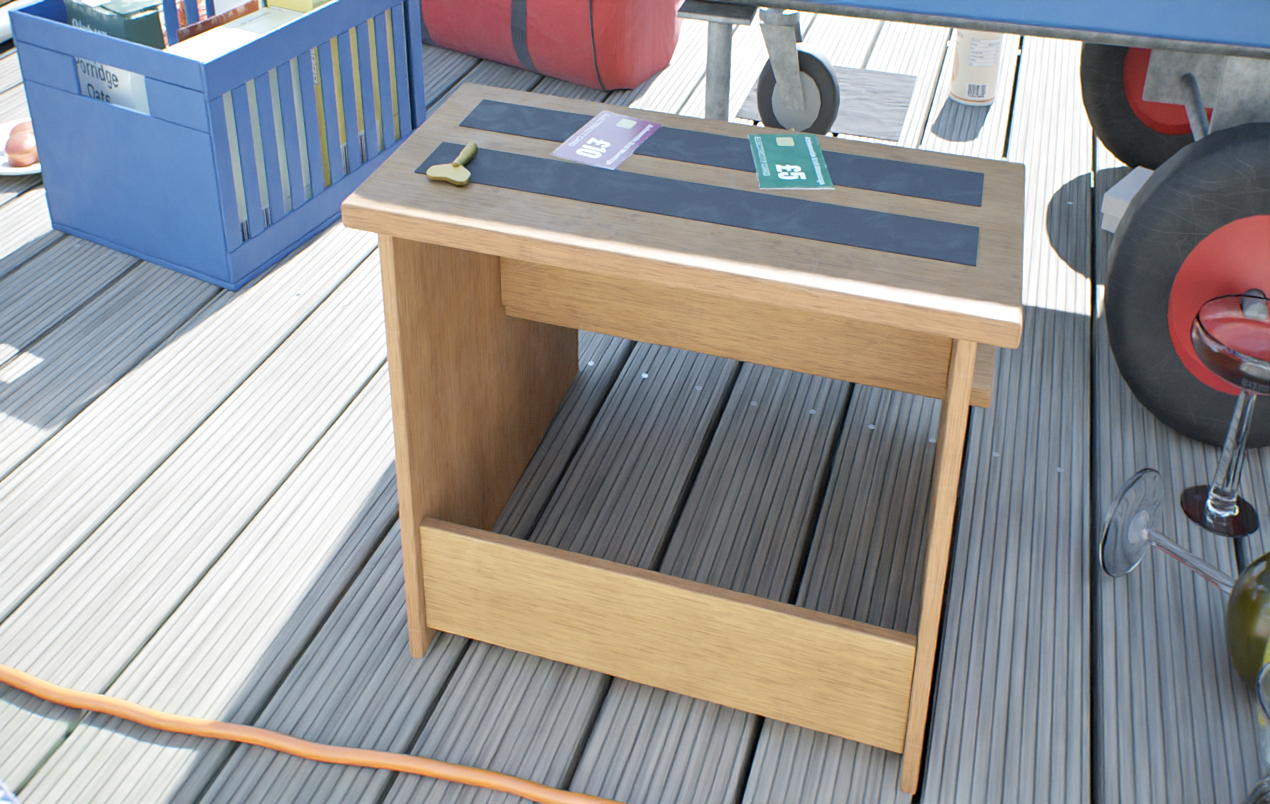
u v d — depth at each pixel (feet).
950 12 3.812
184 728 3.016
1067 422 4.134
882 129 6.065
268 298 4.684
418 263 2.906
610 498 3.777
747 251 2.595
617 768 2.966
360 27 5.111
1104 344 4.527
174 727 3.019
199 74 4.384
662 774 2.954
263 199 4.846
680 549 3.593
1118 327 3.931
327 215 5.131
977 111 6.278
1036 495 3.824
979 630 3.356
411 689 3.153
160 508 3.706
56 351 4.367
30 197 5.311
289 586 3.447
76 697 3.078
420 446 3.048
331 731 3.044
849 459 3.955
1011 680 3.216
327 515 3.690
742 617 2.904
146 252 4.865
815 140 3.052
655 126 3.105
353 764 2.952
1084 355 4.466
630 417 4.117
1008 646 3.312
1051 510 3.767
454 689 3.158
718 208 2.747
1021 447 4.019
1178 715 3.137
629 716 3.093
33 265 4.845
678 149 2.997
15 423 4.028
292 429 4.030
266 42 4.621
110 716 3.076
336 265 4.897
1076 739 3.067
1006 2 3.753
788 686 2.943
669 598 2.947
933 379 3.176
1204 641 3.344
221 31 4.697
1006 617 3.398
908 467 3.927
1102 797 2.934
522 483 3.824
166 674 3.186
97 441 3.960
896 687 2.850
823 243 2.629
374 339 4.472
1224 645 3.334
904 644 2.799
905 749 2.880
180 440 3.986
